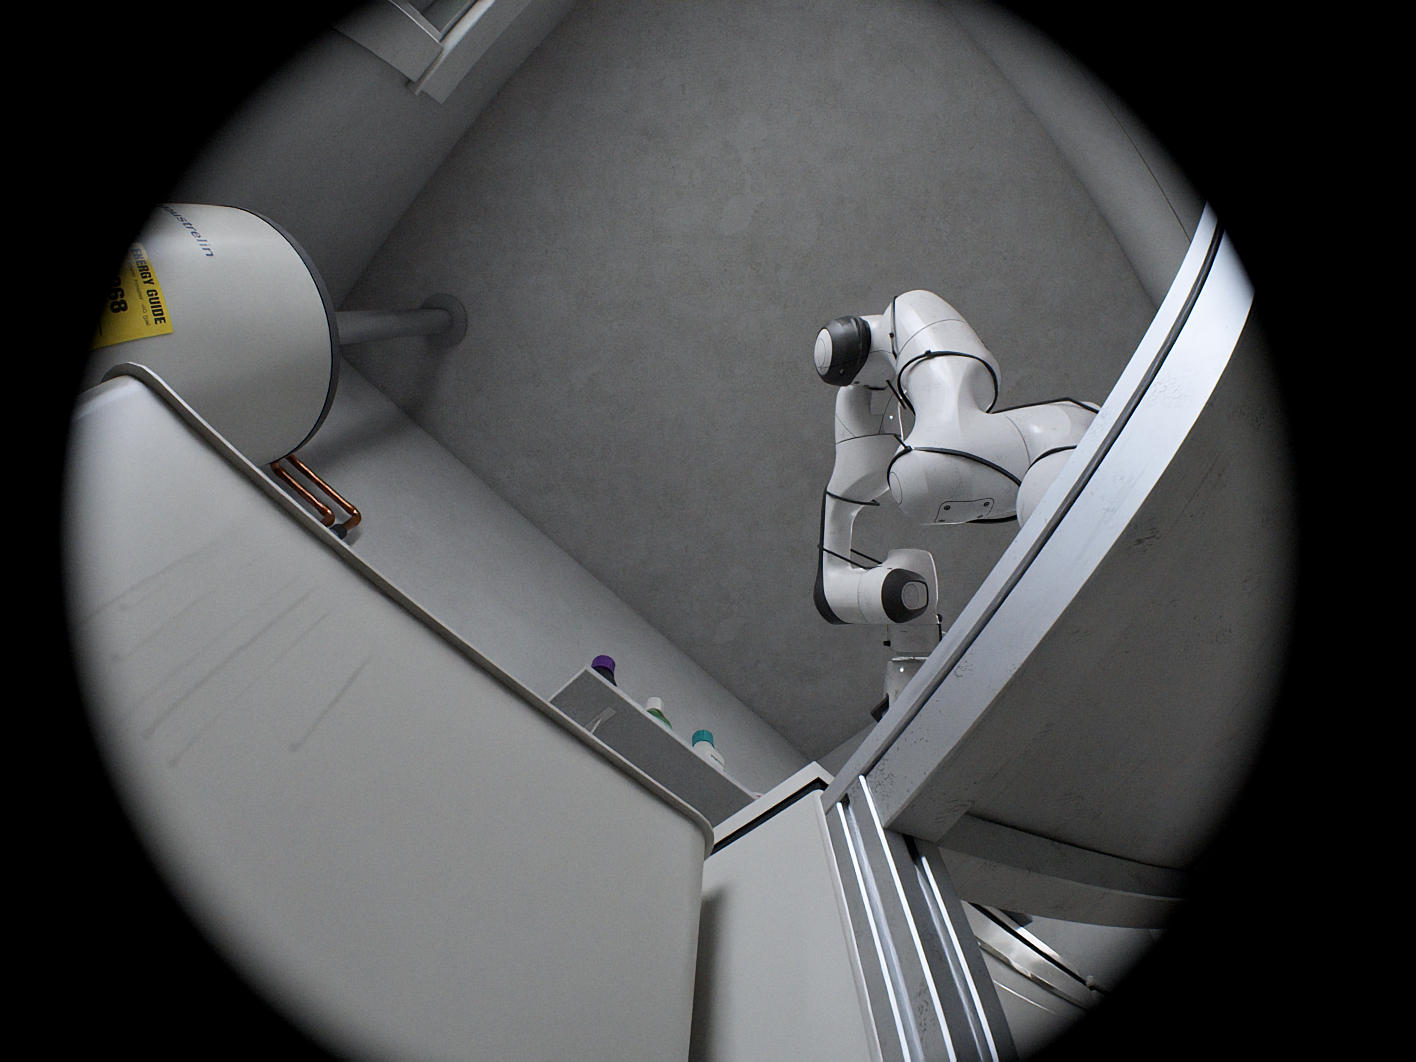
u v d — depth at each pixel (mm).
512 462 1999
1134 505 201
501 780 328
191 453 300
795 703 2416
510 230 1693
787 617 2243
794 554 2130
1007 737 242
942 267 1716
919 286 1743
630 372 1869
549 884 303
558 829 334
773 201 1653
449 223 1682
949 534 2089
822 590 944
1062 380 1848
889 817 265
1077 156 1498
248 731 235
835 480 918
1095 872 309
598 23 1450
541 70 1505
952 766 249
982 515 568
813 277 1741
